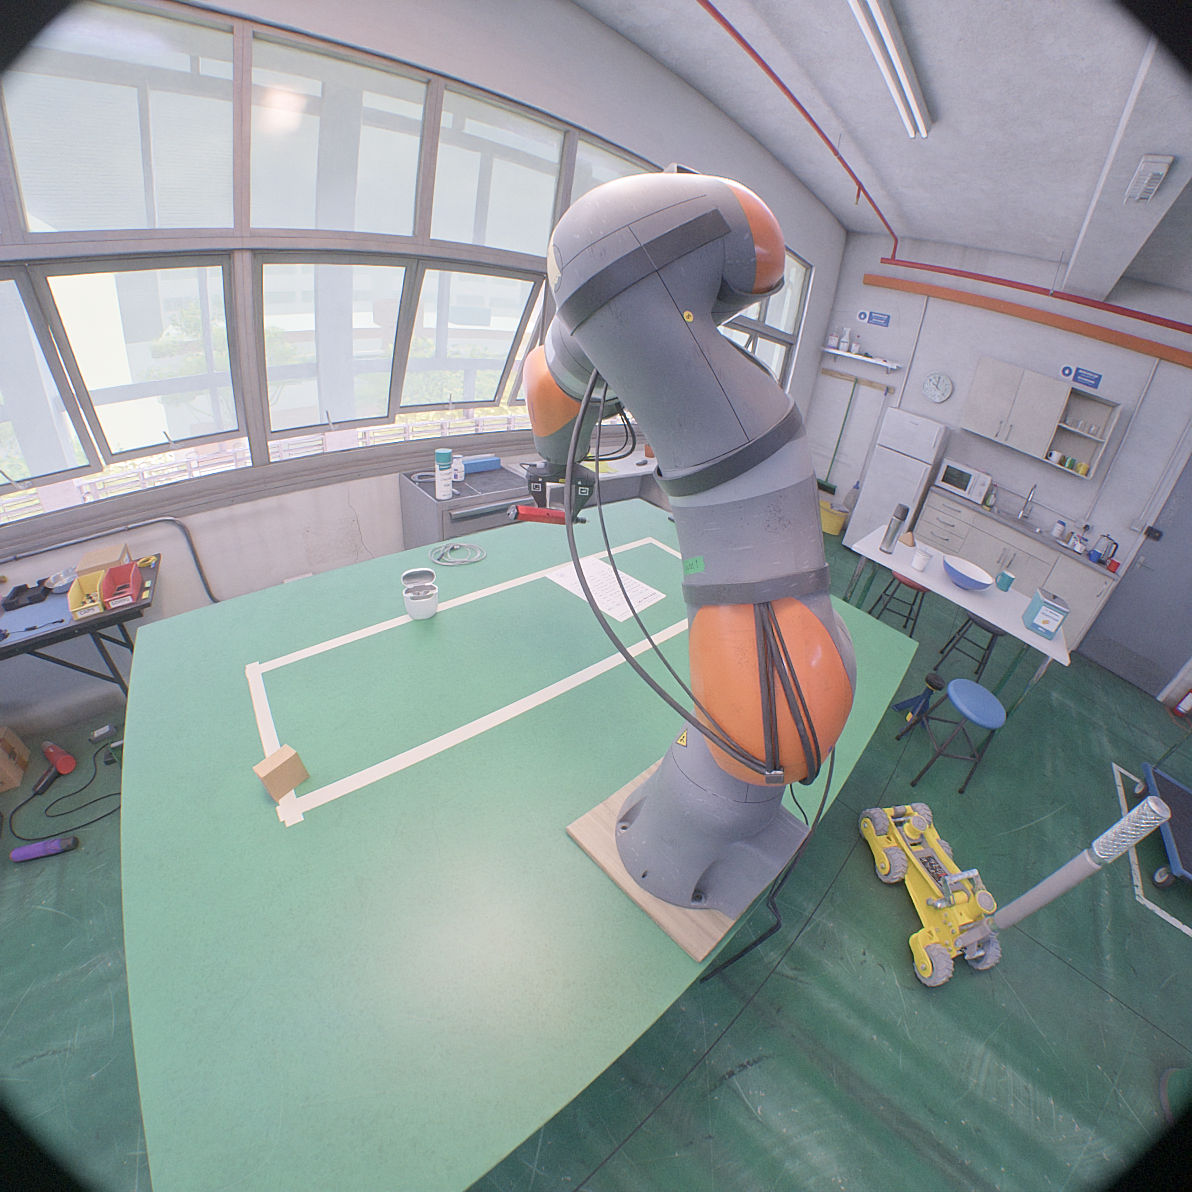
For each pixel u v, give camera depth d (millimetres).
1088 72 751
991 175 1634
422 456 2020
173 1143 198
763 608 328
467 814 642
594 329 299
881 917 1157
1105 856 625
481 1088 323
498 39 1123
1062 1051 680
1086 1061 639
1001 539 2960
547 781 720
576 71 1374
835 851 1396
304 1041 321
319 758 672
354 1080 302
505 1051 363
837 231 3329
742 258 281
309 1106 267
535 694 895
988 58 905
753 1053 822
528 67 1260
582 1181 559
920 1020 846
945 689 2300
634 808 621
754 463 315
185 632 855
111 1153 377
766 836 494
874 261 3387
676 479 347
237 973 359
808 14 1014
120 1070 502
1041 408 2563
